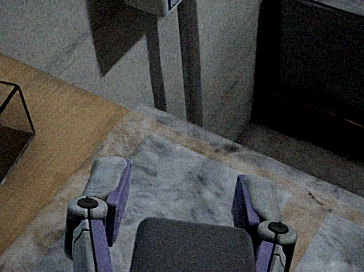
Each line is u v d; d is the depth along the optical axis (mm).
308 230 637
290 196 663
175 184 627
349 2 1518
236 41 1591
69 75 1057
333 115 1720
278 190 616
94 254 176
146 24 1202
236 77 1679
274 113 1841
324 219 645
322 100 1732
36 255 651
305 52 1649
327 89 1692
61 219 677
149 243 125
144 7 1029
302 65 1685
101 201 203
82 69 1082
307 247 625
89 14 1042
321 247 626
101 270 170
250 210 212
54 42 993
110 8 1085
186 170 694
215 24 1453
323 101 1733
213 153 720
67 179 709
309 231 636
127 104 1253
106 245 182
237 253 126
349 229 636
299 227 640
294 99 1769
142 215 606
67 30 1009
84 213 195
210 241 129
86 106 777
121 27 1135
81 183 705
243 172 632
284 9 1597
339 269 610
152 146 718
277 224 203
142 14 1177
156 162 703
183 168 639
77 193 697
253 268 123
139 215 661
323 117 1744
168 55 1320
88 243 181
